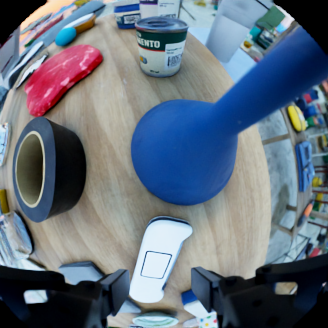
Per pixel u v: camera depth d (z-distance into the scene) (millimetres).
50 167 66
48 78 92
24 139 64
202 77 118
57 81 94
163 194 100
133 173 116
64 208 91
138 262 98
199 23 902
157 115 81
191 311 85
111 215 115
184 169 69
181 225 100
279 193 919
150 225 101
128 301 106
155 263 97
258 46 953
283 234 932
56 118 112
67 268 99
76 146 100
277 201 918
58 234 112
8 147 103
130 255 116
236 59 197
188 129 54
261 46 928
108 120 115
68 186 85
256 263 122
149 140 82
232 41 112
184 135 56
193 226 118
